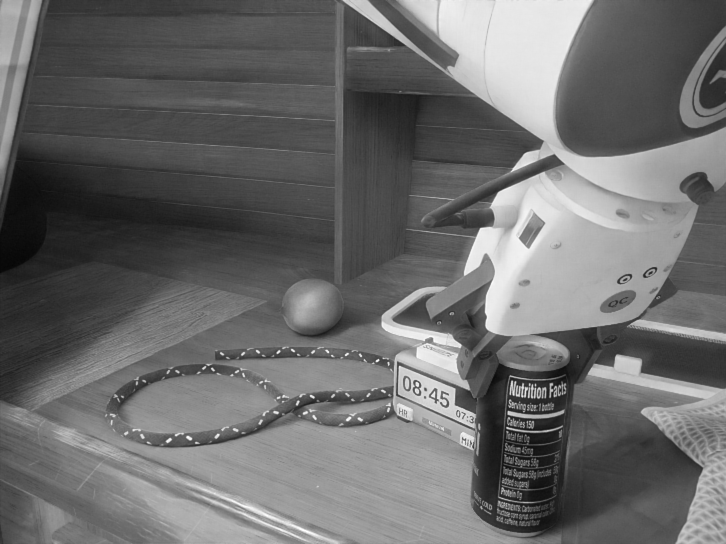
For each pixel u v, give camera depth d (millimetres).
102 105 1289
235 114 1202
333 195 1145
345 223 938
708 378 687
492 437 450
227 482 519
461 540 461
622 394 661
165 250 1104
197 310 851
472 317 418
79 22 1278
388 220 1043
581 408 632
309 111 1144
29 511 582
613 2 168
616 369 688
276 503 496
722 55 183
